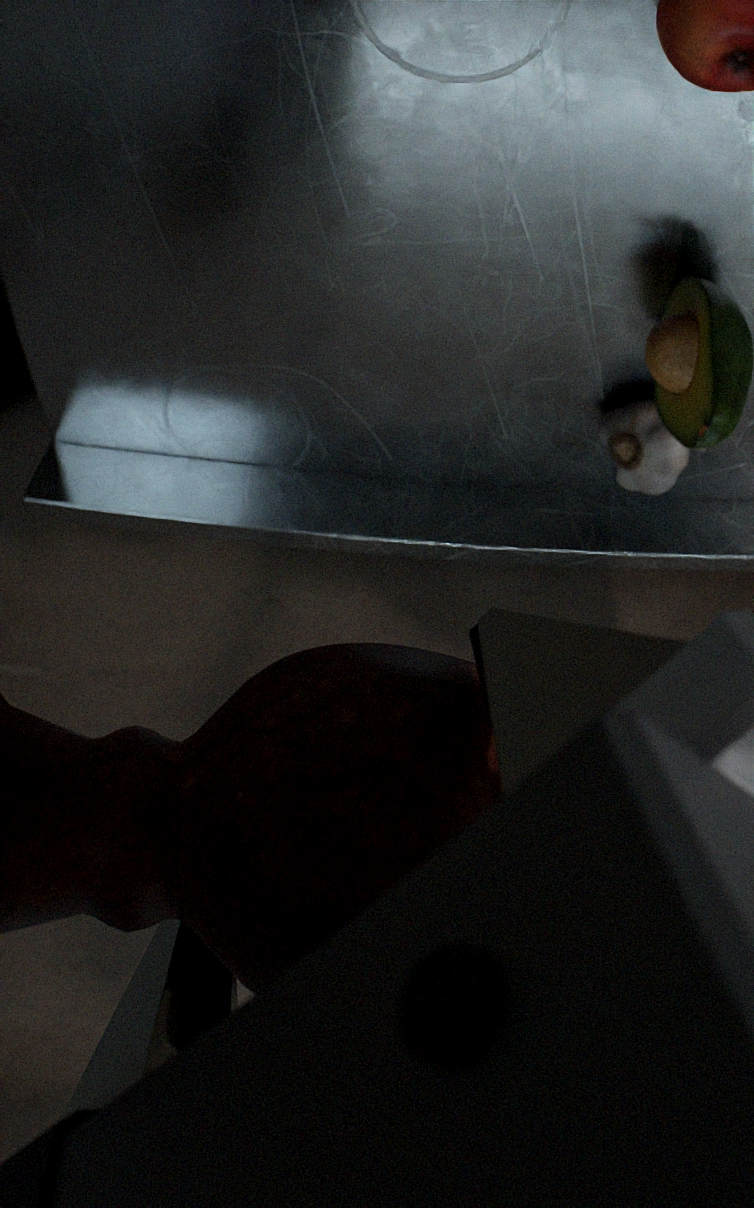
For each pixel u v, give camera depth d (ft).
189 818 0.230
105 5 0.955
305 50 1.074
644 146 1.286
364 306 1.370
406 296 1.375
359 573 1.572
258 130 1.132
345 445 1.564
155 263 1.227
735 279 1.486
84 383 1.341
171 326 1.309
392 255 1.319
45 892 0.193
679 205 1.367
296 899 0.216
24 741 0.213
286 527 1.464
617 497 1.789
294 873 0.219
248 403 1.451
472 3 1.088
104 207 1.142
